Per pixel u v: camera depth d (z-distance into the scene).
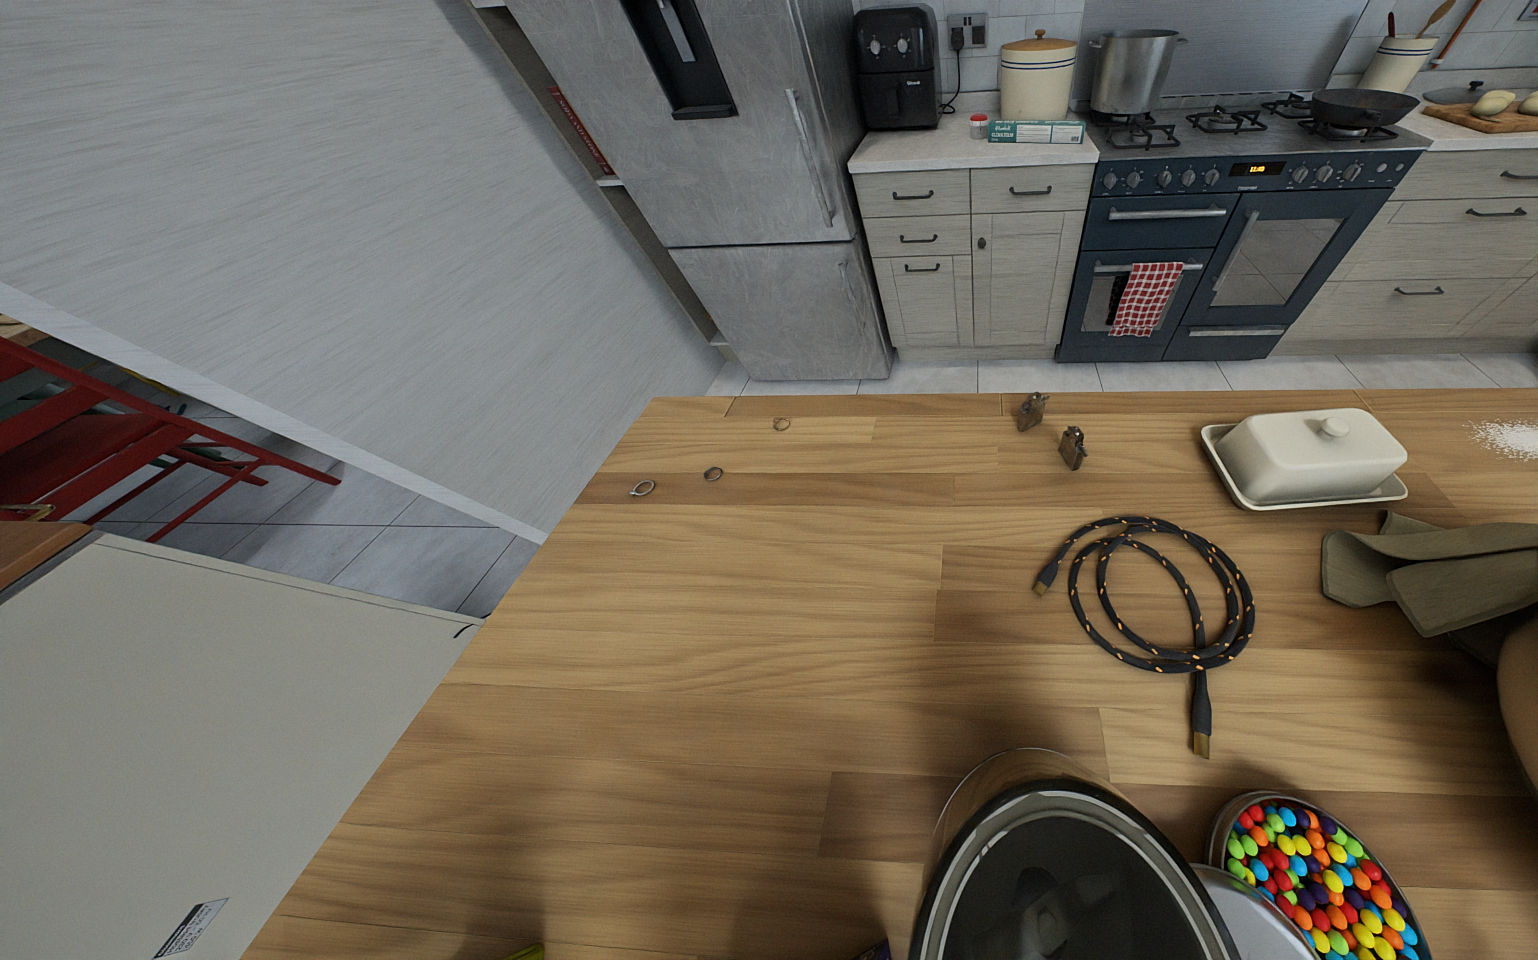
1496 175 1.186
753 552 0.396
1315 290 1.494
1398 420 0.466
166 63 0.616
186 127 0.634
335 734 0.879
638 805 0.276
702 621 0.355
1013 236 1.391
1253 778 0.271
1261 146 1.178
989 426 0.489
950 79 1.483
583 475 1.298
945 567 0.377
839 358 1.731
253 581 0.779
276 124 0.720
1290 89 1.476
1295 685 0.304
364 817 0.277
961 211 1.322
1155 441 0.463
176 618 0.700
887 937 0.233
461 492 0.988
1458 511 0.389
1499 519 0.382
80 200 0.555
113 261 0.578
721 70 0.970
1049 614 0.346
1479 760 0.271
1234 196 1.242
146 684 0.672
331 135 0.784
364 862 0.262
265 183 0.709
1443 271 1.436
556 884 0.253
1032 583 0.364
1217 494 0.414
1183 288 1.505
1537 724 0.219
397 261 0.878
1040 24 1.358
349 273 0.809
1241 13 1.323
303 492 1.608
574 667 0.335
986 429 0.487
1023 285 1.544
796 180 1.165
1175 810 0.263
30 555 0.585
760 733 0.300
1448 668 0.306
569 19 0.902
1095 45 1.259
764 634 0.346
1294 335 1.687
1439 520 0.384
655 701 0.317
